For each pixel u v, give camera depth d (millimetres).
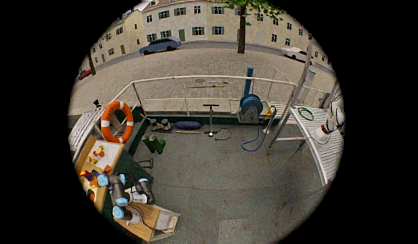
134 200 460
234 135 2030
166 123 1995
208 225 1050
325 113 1109
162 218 919
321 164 637
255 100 1484
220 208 1203
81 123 1268
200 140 1974
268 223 974
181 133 2096
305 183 1253
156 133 2106
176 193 1348
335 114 566
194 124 2064
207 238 924
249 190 1343
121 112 2124
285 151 1722
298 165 1500
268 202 1186
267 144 1855
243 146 1857
